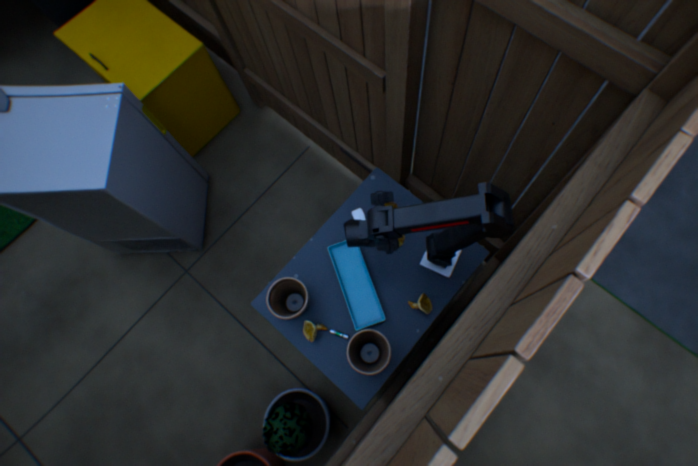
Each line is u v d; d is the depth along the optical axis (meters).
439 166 1.732
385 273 1.263
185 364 2.197
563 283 0.432
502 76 1.095
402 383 1.715
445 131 1.492
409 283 1.250
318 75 1.717
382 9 1.120
